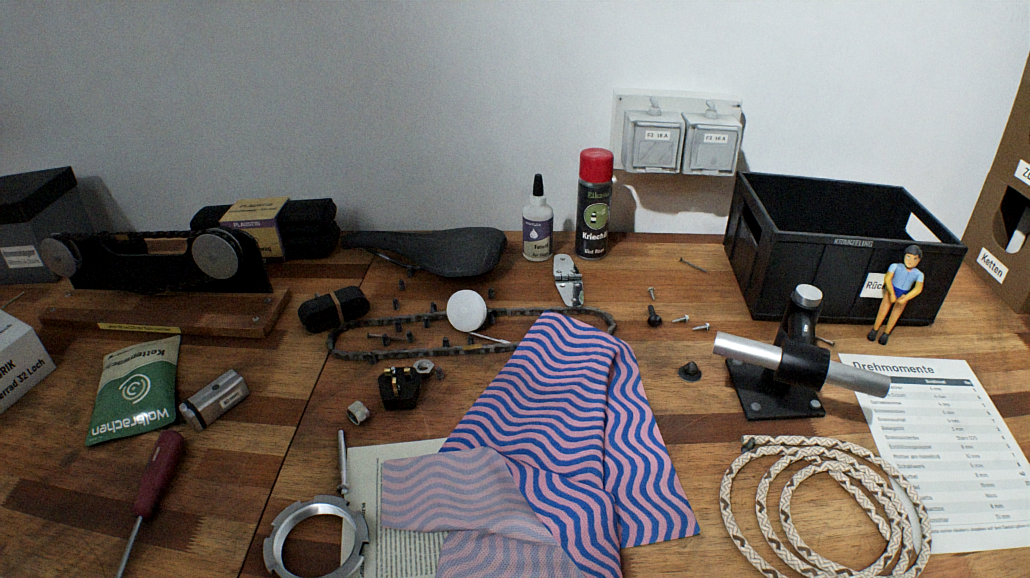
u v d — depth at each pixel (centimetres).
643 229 93.8
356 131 84.5
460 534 44.3
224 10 72.3
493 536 45.0
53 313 68.3
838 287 66.3
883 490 46.5
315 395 59.5
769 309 69.3
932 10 68.7
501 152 86.4
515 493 48.4
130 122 82.3
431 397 59.8
